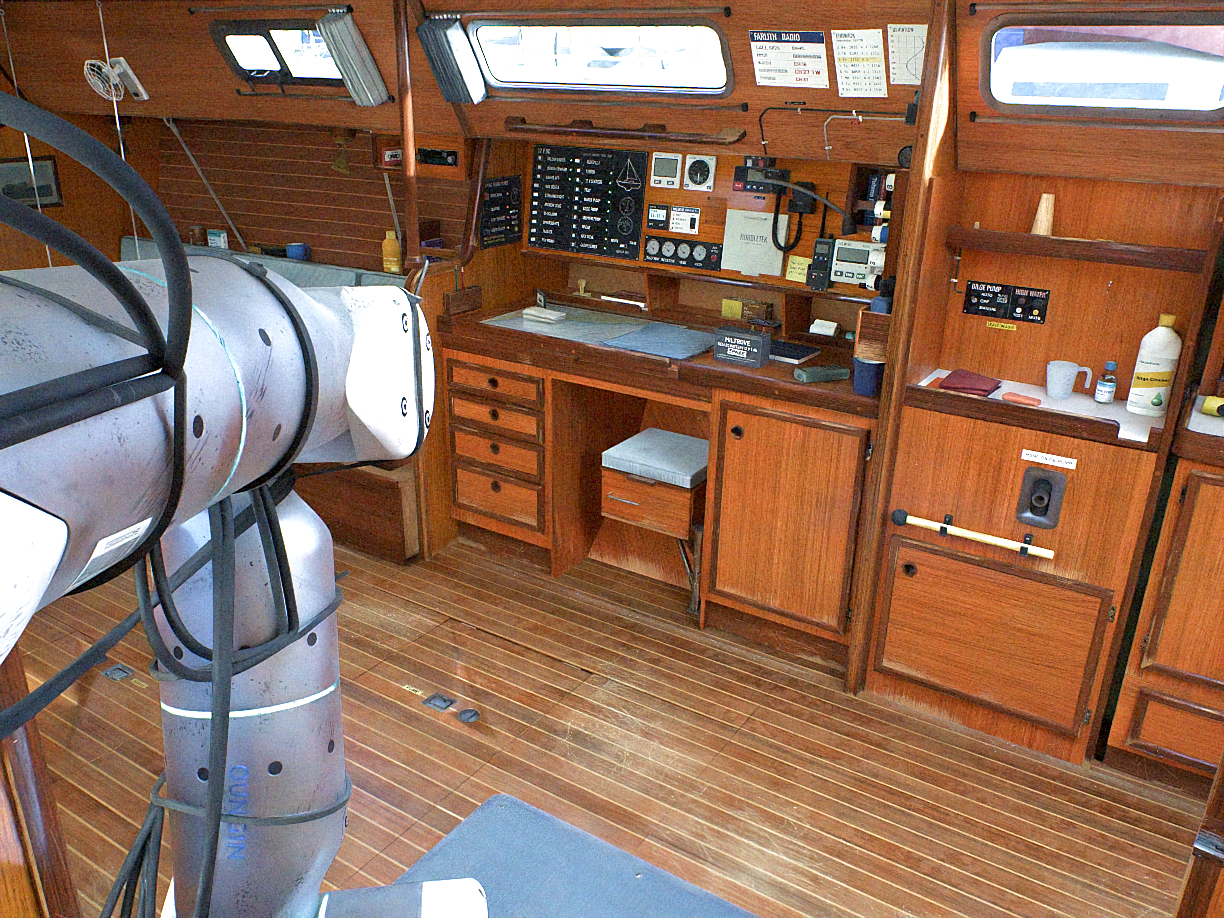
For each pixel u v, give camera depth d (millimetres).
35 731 922
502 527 3443
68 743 2536
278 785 570
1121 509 2287
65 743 2536
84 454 273
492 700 2746
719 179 3125
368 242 4320
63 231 220
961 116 2385
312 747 584
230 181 4568
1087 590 2367
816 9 2358
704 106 2725
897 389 2459
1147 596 2315
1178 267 2263
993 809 2378
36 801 937
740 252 3101
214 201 4626
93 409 243
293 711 573
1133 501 2267
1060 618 2430
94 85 3967
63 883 982
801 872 2178
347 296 535
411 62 3169
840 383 2742
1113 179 2315
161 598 464
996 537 2443
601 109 2927
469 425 3352
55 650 2932
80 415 237
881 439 2513
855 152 2609
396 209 4213
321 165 4348
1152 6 1990
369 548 3531
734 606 3002
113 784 2396
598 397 3382
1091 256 2354
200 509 374
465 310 3350
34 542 239
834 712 2726
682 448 3220
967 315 2665
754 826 2308
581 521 3468
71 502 268
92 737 2561
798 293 3046
